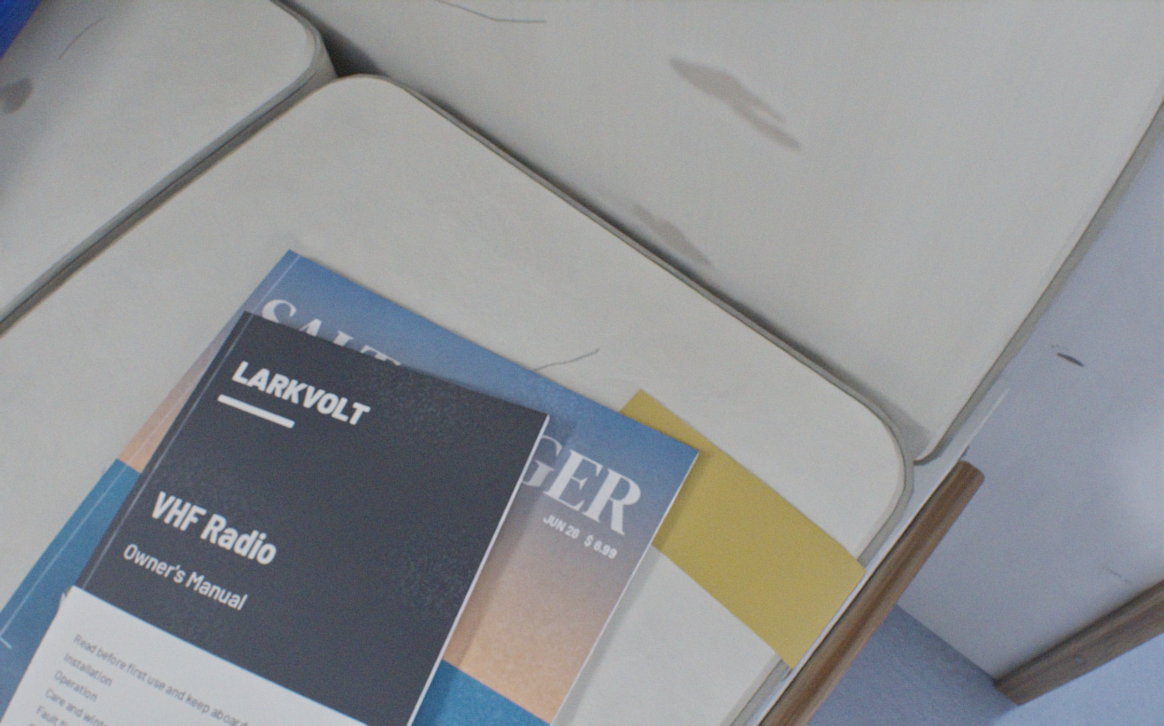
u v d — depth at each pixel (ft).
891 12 0.854
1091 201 0.859
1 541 1.174
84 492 1.206
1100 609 1.857
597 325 1.308
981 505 1.911
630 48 1.158
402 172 1.461
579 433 1.207
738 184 1.197
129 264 1.399
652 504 1.153
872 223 1.076
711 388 1.255
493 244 1.385
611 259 1.375
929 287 1.093
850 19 0.892
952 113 0.888
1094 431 1.512
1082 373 1.441
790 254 1.227
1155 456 1.443
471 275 1.357
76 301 1.371
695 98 1.137
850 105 0.971
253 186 1.461
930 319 1.135
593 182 1.459
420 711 1.045
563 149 1.452
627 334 1.301
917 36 0.853
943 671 2.465
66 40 1.652
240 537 1.128
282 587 1.096
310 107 1.550
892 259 1.097
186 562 1.115
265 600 1.089
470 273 1.359
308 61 1.622
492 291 1.342
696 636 1.098
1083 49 0.747
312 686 1.039
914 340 1.185
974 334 1.105
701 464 1.194
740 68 1.045
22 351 1.331
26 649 1.088
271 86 1.581
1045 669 2.142
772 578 1.127
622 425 1.209
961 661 2.475
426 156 1.481
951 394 1.221
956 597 2.278
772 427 1.225
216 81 1.582
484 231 1.398
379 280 1.356
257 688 1.039
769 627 1.101
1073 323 1.382
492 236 1.393
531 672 1.063
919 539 1.495
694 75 1.109
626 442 1.196
